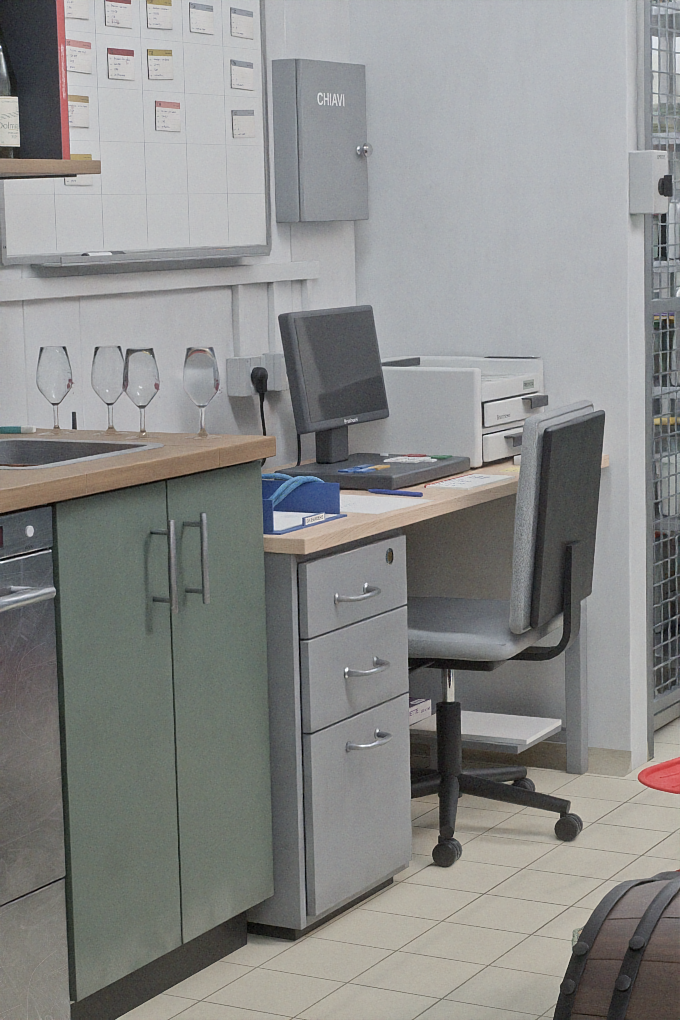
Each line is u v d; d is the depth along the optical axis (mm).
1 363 4085
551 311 5023
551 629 4567
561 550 4403
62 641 3307
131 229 4413
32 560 3238
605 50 4880
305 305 5036
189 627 3613
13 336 4113
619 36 4860
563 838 4527
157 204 4490
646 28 4952
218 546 3680
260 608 3809
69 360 4270
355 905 4143
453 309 5144
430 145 5118
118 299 4405
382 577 4086
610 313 4954
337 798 3971
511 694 5199
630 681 5046
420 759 5237
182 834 3622
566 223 4978
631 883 1602
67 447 3744
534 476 4264
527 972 3756
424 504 4204
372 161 5197
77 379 4296
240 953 3888
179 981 3744
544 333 5039
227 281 4719
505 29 4990
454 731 4595
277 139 4896
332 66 4964
